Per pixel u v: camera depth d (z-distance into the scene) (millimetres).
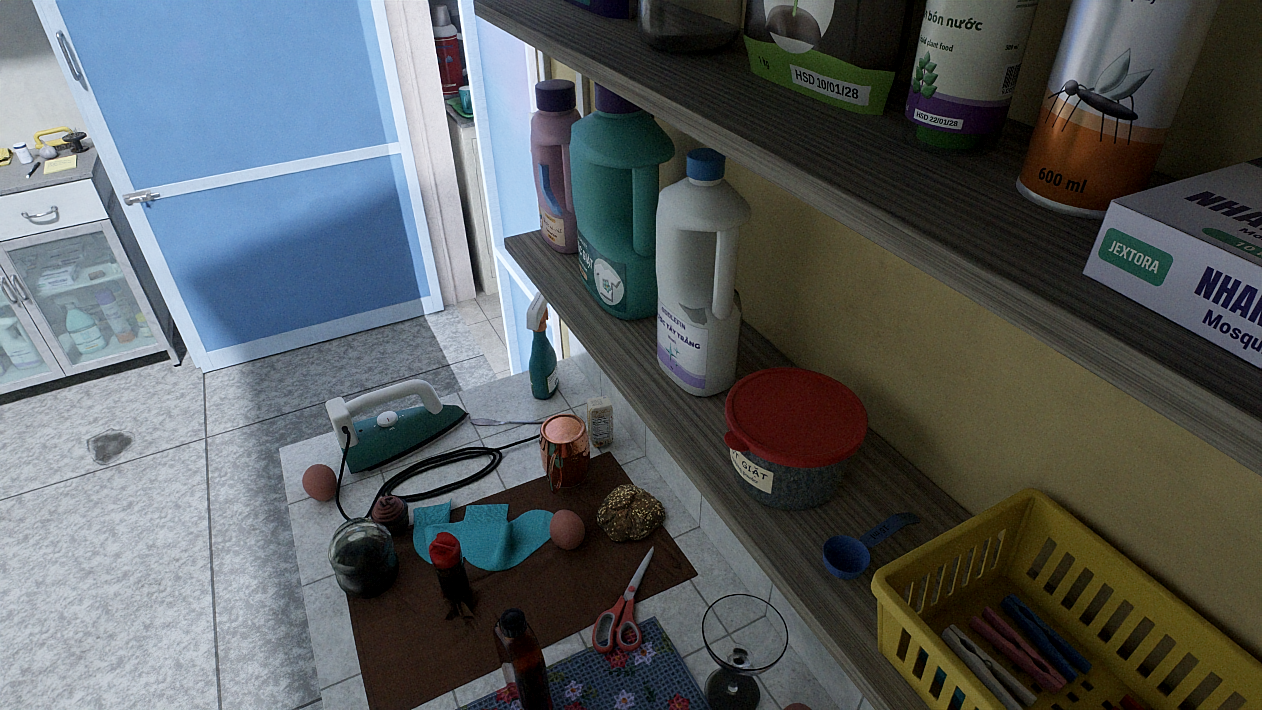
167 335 2868
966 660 523
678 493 1277
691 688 993
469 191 3085
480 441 1413
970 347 598
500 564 1158
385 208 2884
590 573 1155
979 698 421
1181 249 275
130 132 2326
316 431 2611
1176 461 463
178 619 1966
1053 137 361
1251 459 242
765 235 823
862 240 680
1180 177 412
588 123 833
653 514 1226
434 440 1405
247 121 2478
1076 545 527
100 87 2219
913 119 441
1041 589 560
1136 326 284
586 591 1127
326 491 1256
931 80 420
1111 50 323
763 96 541
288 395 2783
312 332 3019
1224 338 268
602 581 1142
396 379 2861
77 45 2131
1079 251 336
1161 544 489
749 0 560
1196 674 461
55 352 2659
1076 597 569
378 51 2557
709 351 750
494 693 988
